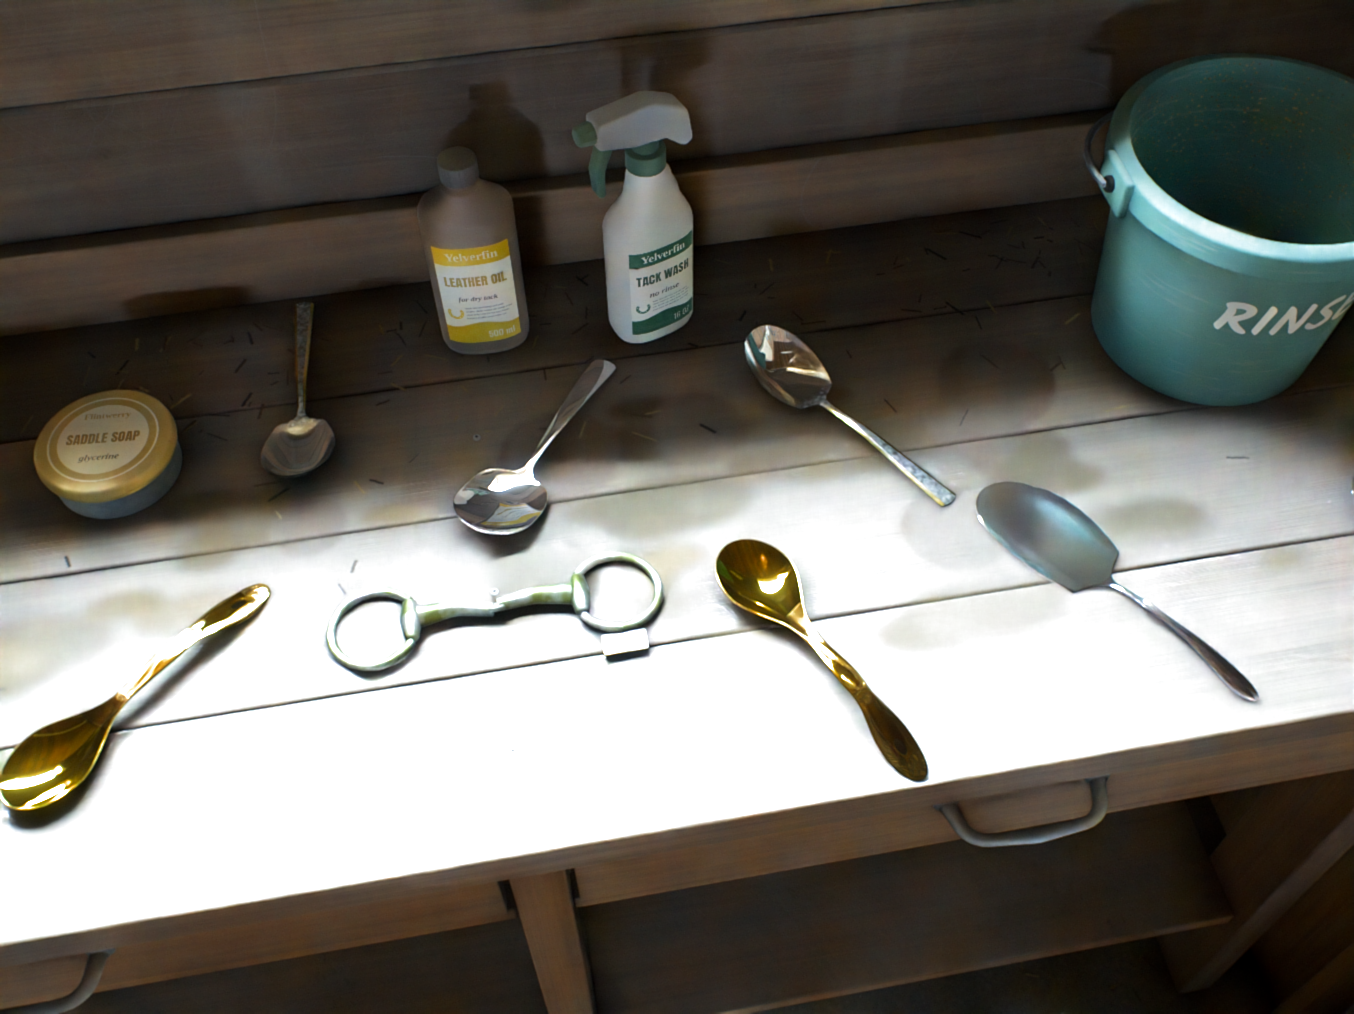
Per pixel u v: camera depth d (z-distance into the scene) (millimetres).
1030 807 1125
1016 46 1200
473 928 1554
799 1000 1511
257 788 961
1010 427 1156
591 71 1142
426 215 1090
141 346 1221
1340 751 1151
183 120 1109
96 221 1173
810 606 1049
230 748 980
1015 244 1293
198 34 1051
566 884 1078
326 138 1148
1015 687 1006
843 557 1077
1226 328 1082
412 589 1062
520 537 1091
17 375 1201
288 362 1208
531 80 1139
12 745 984
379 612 1049
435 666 1020
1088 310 1239
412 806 952
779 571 1060
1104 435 1150
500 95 1145
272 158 1154
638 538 1089
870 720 973
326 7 1053
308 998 1508
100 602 1056
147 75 1071
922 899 1571
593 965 1528
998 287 1258
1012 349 1211
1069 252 1286
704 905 1568
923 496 1113
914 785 959
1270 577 1063
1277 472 1125
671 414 1168
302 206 1200
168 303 1231
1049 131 1257
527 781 963
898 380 1189
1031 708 995
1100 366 1198
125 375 1200
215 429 1161
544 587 1044
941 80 1216
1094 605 1048
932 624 1039
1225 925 1585
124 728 992
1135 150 1153
